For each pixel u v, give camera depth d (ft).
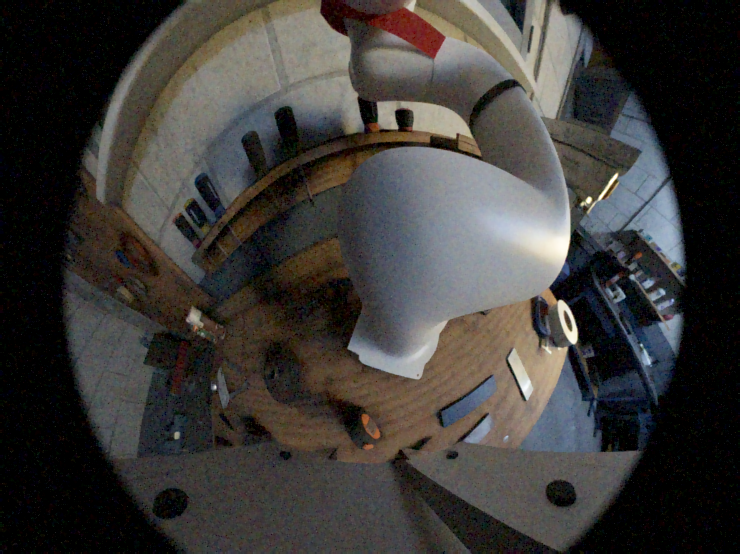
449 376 0.655
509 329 0.668
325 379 0.762
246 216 0.603
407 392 0.660
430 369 0.715
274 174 0.424
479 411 0.430
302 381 0.750
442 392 0.606
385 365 0.579
